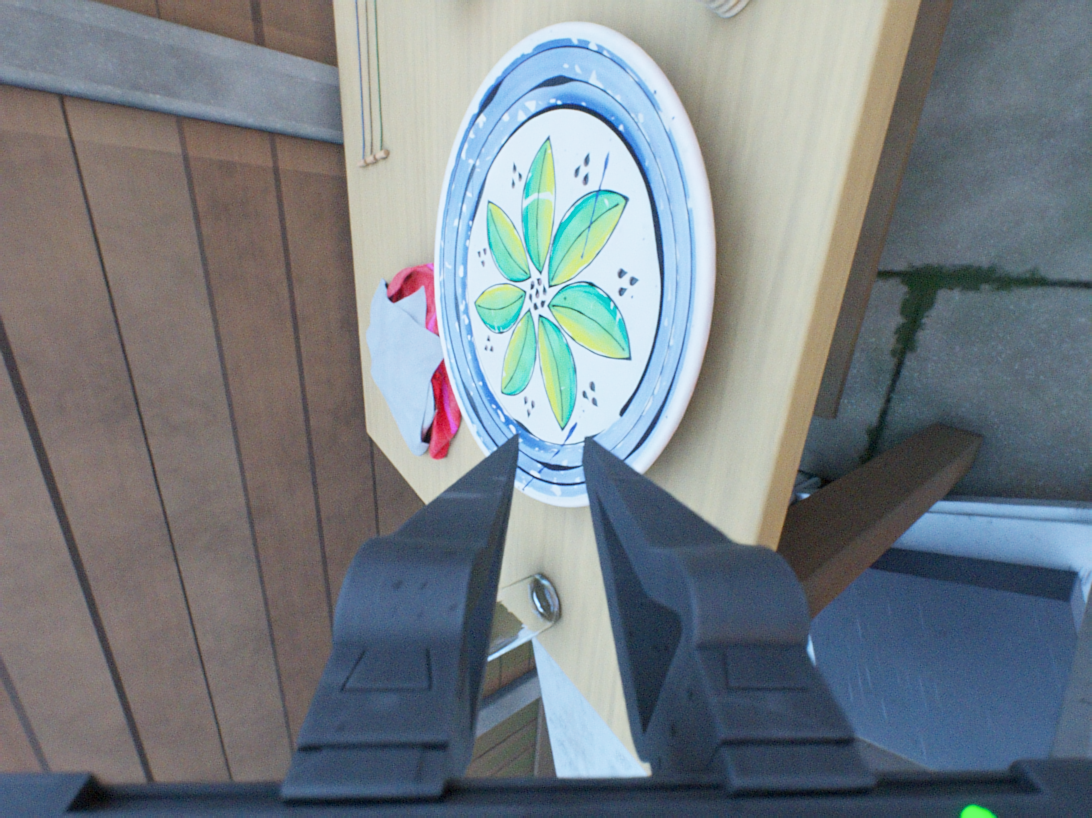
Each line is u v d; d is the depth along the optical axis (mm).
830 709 63
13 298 561
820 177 172
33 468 616
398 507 976
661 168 206
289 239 716
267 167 674
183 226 637
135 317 634
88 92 531
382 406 733
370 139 592
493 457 121
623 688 103
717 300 215
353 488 902
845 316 742
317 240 740
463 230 382
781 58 177
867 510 494
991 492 763
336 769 54
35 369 590
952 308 770
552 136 277
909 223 801
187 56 569
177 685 810
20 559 635
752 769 57
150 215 613
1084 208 640
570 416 302
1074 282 656
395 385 536
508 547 434
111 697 753
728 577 72
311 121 664
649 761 87
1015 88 677
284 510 833
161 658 781
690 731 69
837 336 756
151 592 743
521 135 302
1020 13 662
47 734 714
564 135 268
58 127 543
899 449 673
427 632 66
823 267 177
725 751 58
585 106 247
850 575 464
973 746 632
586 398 286
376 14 512
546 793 56
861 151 168
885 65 160
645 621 105
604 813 53
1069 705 299
